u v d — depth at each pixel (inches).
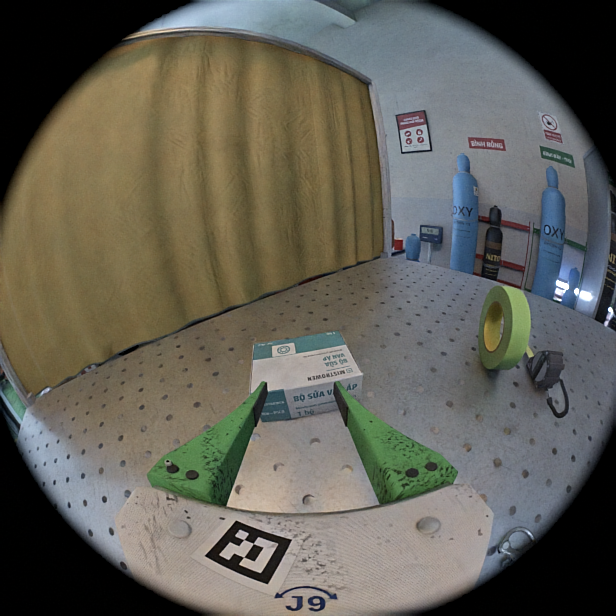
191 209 15.93
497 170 35.55
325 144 22.44
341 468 6.71
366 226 32.73
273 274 24.17
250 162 18.22
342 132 23.71
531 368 7.76
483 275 48.88
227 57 9.40
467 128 35.51
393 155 62.42
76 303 10.05
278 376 8.98
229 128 14.65
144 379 11.55
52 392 7.16
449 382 9.74
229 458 2.30
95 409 7.83
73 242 8.71
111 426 7.12
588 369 4.63
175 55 5.82
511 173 32.02
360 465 6.63
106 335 13.18
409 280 25.10
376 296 21.42
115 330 13.96
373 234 35.08
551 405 5.06
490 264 45.41
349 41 37.30
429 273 27.27
